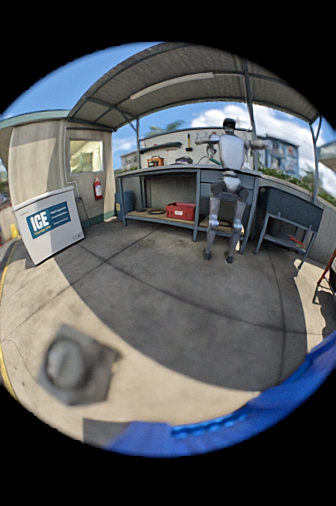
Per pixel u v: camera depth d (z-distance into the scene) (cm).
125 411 14.9
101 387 22.4
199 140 68.8
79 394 10.4
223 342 45.6
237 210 85.0
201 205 177.1
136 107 100.9
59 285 80.4
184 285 85.3
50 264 106.7
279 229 93.9
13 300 49.1
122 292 80.3
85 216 205.0
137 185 221.7
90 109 76.8
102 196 224.1
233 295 72.4
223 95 49.2
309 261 86.6
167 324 59.5
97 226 213.1
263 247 127.4
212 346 45.0
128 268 103.9
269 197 79.7
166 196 202.0
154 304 71.9
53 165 110.9
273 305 56.4
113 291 80.7
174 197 195.1
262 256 110.0
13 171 51.0
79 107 59.1
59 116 56.6
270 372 19.7
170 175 172.8
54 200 104.0
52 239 115.9
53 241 117.8
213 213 94.5
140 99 80.1
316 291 45.9
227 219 157.4
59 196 108.2
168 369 36.8
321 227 64.4
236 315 58.5
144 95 71.4
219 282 85.0
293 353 20.3
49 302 62.8
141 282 89.2
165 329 56.7
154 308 69.3
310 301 42.4
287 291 62.0
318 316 26.3
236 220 90.4
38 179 98.8
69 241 139.9
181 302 72.5
